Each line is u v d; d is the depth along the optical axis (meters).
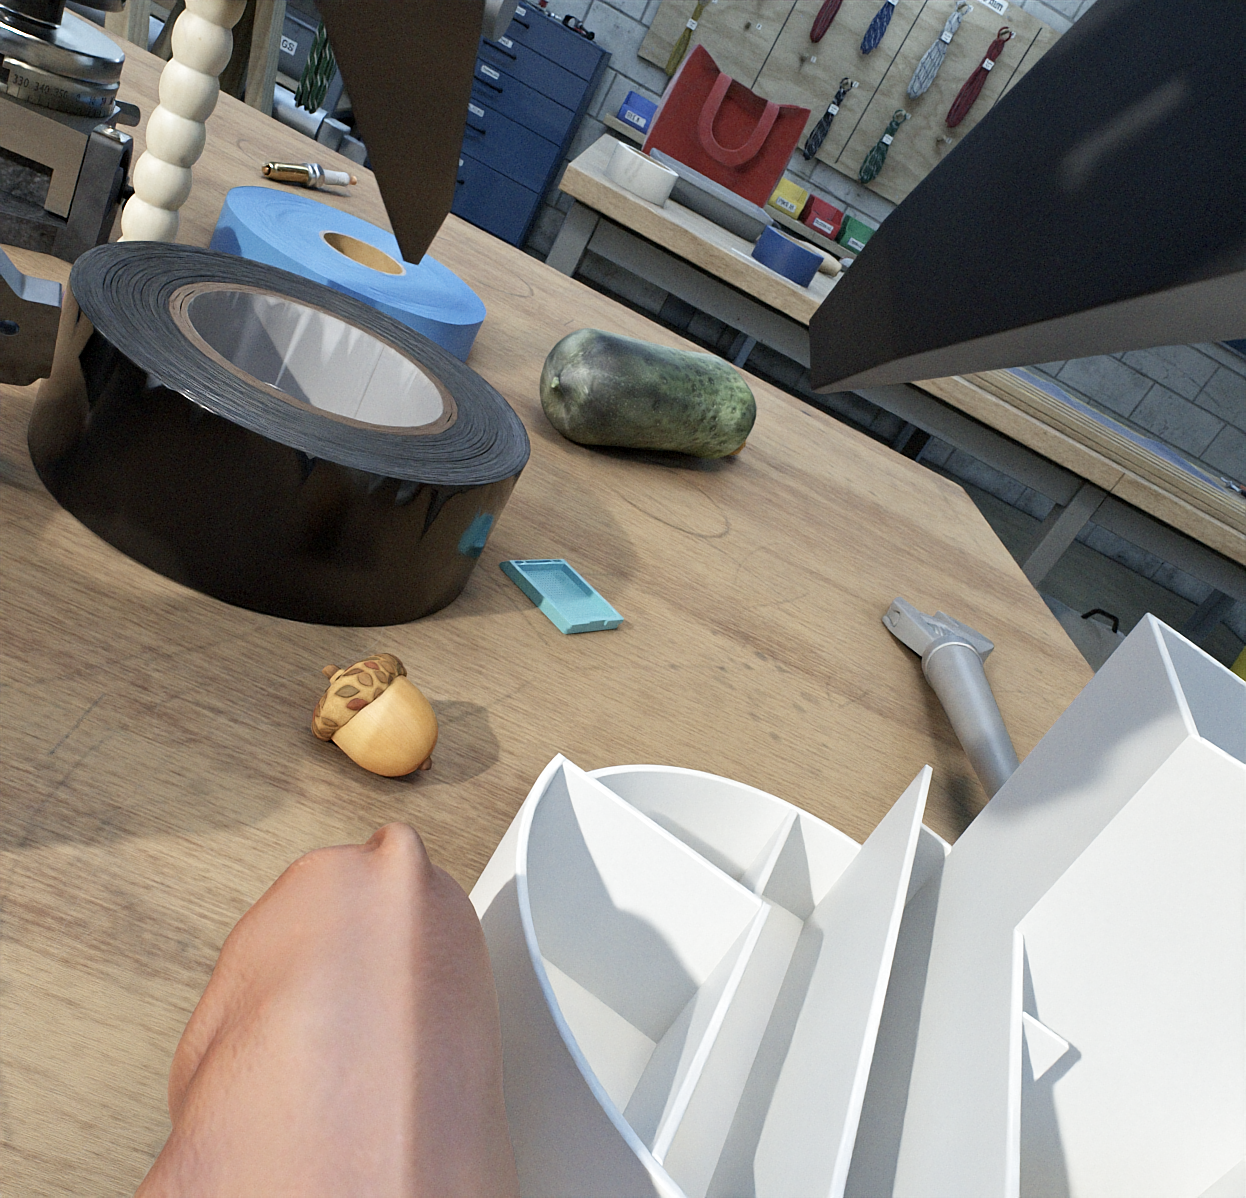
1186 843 0.171
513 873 0.178
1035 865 0.194
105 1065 0.164
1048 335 0.093
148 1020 0.173
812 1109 0.165
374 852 0.132
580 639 0.352
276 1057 0.106
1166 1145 0.184
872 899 0.218
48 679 0.224
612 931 0.215
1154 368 5.223
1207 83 0.082
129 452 0.261
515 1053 0.161
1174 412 5.313
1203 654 0.221
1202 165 0.081
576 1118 0.150
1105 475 1.662
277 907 0.125
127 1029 0.171
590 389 0.481
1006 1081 0.150
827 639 0.459
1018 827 0.218
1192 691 0.222
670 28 4.644
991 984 0.178
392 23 0.065
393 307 0.469
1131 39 0.090
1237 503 1.879
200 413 0.253
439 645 0.308
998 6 4.560
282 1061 0.106
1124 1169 0.188
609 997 0.219
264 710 0.249
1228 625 5.661
